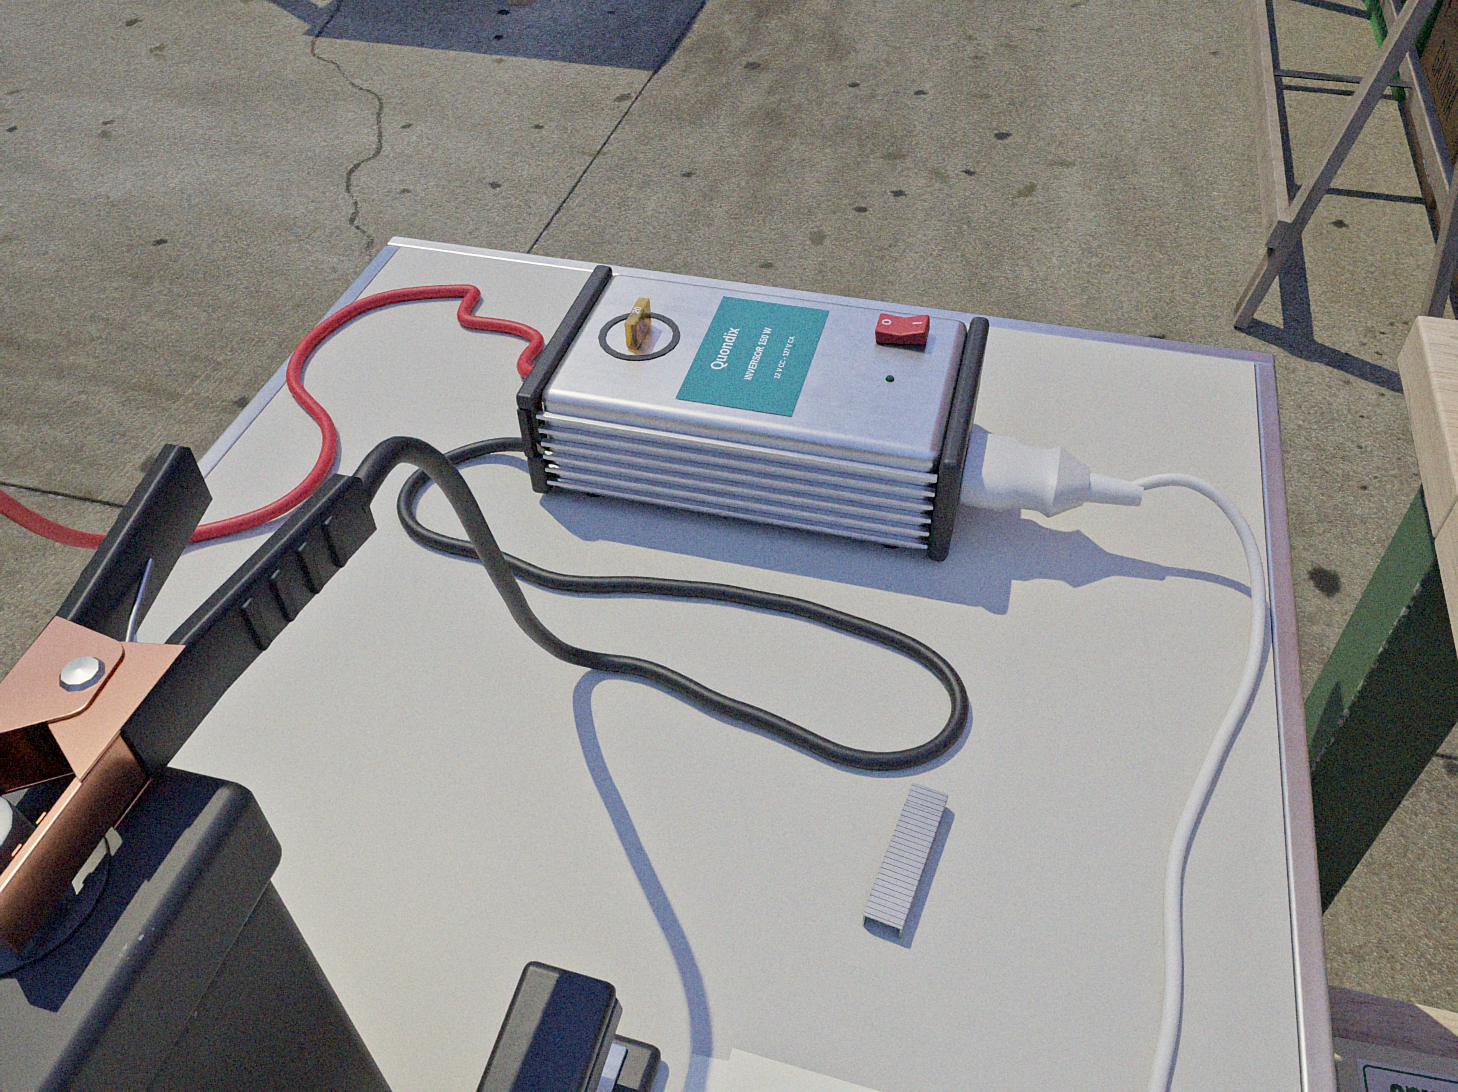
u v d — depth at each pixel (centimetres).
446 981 35.2
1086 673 42.8
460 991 35.0
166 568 24.9
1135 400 53.6
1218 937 35.8
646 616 45.0
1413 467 157.1
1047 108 229.8
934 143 220.7
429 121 229.5
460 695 42.5
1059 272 190.3
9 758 21.2
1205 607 45.0
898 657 43.5
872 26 257.6
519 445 50.1
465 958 35.7
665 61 248.2
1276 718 41.4
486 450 51.0
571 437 46.4
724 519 48.6
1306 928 36.0
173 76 245.0
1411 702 58.9
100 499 156.3
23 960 19.4
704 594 45.3
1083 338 57.0
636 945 35.9
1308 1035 33.7
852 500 45.3
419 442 27.3
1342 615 139.4
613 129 226.6
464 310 58.2
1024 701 42.0
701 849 38.1
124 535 23.8
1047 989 34.8
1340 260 191.6
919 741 40.9
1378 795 64.3
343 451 51.9
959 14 261.5
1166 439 51.7
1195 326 179.6
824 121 227.3
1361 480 155.4
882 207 205.0
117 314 185.7
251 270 193.9
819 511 46.0
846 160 216.6
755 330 48.3
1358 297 184.3
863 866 37.6
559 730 41.4
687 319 48.9
